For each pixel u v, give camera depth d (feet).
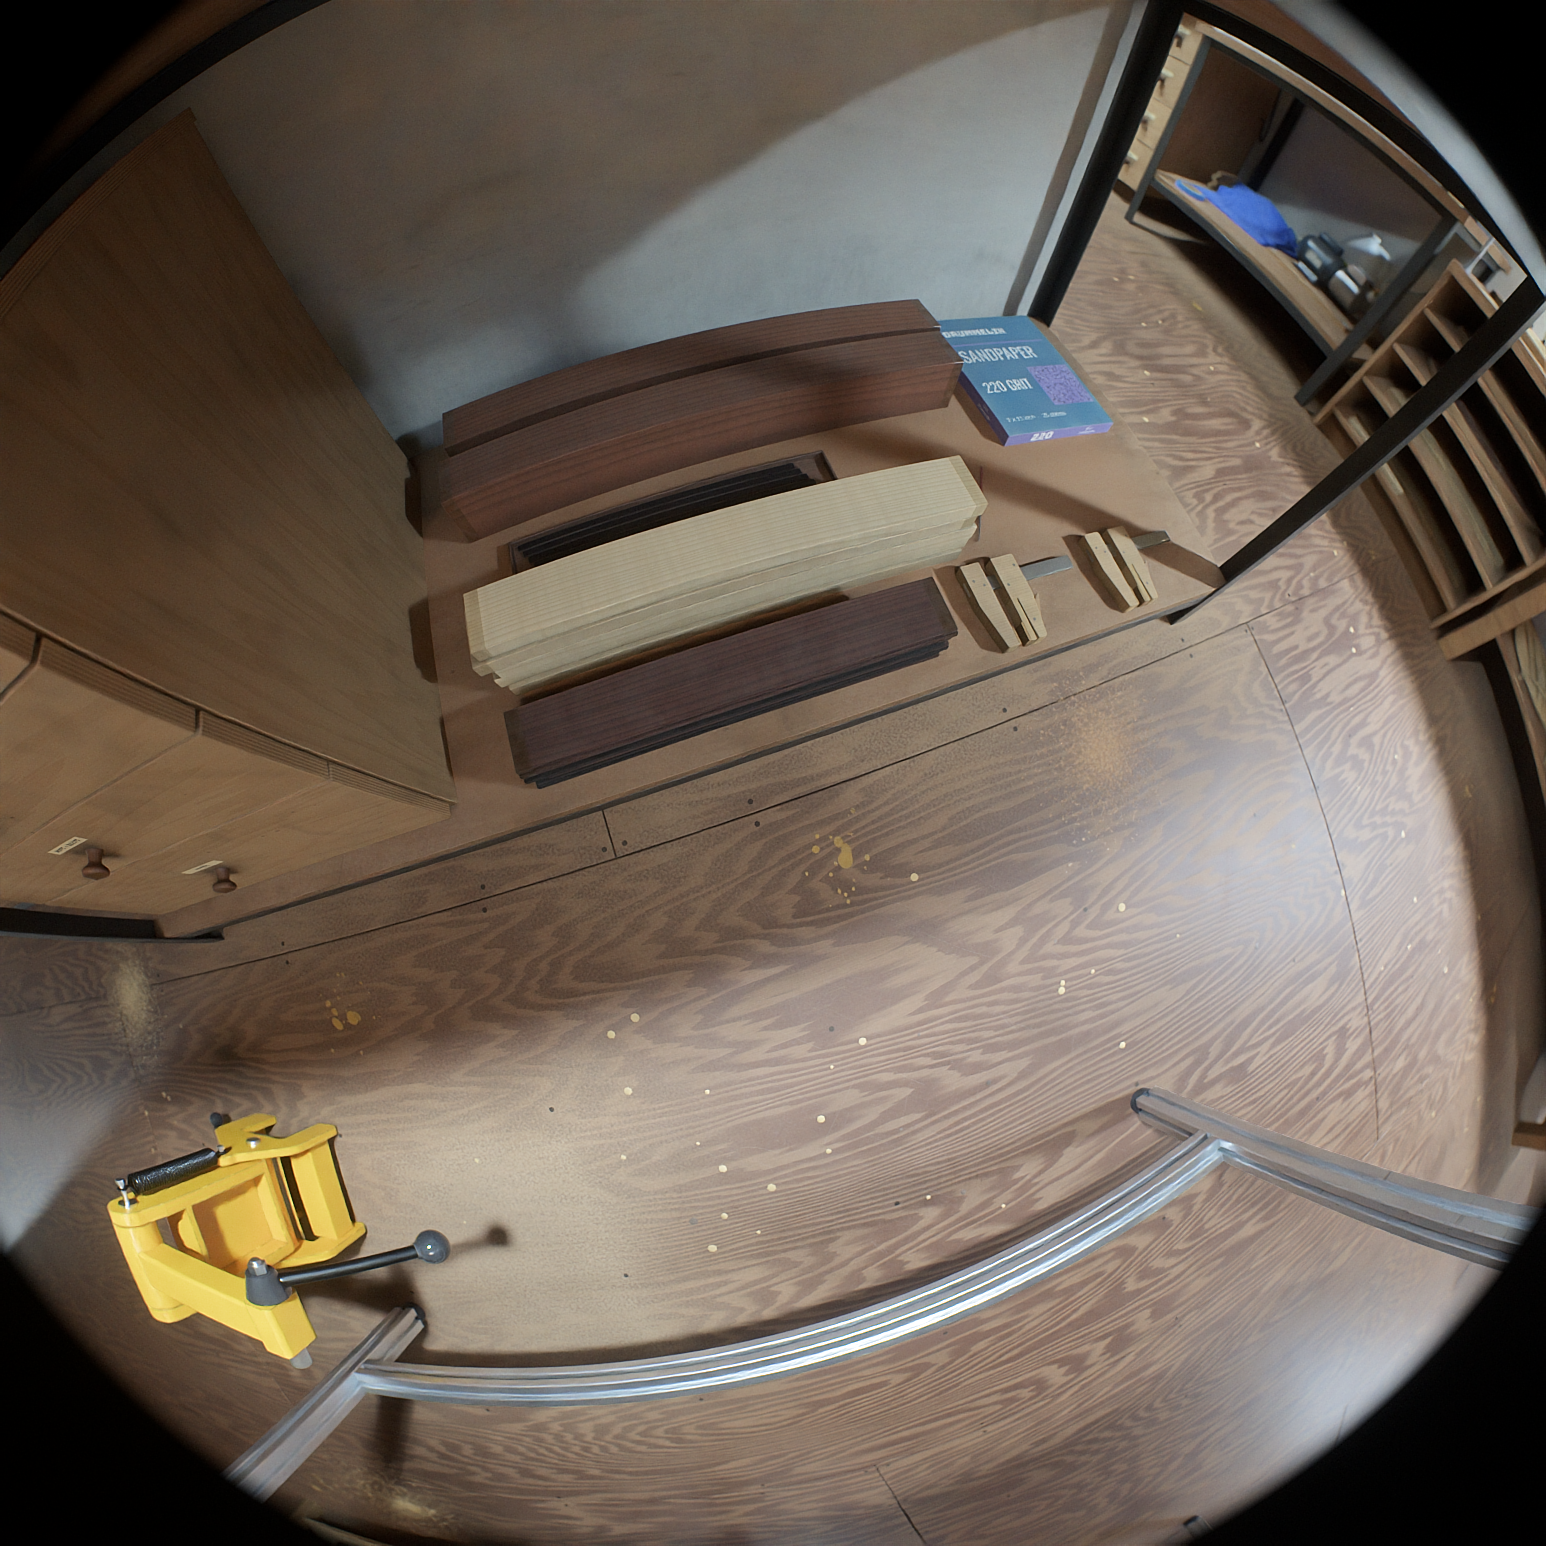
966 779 2.671
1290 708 2.795
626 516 2.489
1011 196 2.215
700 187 1.924
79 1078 1.916
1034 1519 1.177
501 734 2.237
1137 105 1.456
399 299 1.893
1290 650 2.907
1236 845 2.569
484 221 1.732
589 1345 1.833
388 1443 1.362
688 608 2.144
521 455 2.230
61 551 0.523
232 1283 0.852
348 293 1.733
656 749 2.199
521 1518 1.222
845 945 2.465
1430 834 2.542
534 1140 2.181
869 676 2.278
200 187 0.736
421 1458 1.353
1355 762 2.699
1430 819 2.574
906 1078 2.295
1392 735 2.755
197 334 0.886
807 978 2.425
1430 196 1.204
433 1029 2.310
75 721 0.619
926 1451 1.560
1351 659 2.910
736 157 1.815
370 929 2.430
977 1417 1.637
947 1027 2.358
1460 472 2.551
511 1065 2.282
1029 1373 1.728
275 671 1.196
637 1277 1.984
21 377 0.355
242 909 1.991
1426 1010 2.172
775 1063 2.318
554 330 2.427
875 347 2.428
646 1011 2.375
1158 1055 2.276
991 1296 1.398
